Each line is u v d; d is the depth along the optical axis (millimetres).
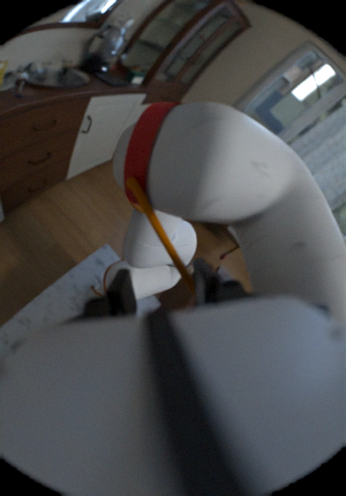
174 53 888
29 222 1159
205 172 91
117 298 97
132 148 124
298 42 659
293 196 109
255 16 617
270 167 100
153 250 353
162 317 56
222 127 85
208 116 89
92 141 1172
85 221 1404
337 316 81
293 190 109
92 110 885
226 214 115
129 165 129
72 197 1421
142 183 130
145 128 117
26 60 483
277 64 1019
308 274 96
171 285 491
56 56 628
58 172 1138
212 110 90
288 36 662
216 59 1245
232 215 117
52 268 1142
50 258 1159
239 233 145
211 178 92
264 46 916
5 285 927
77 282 643
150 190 129
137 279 419
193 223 2026
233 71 1271
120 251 1461
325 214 103
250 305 57
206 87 1508
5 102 437
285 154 109
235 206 108
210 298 96
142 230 330
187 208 109
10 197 878
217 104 94
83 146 1141
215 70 1339
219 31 786
